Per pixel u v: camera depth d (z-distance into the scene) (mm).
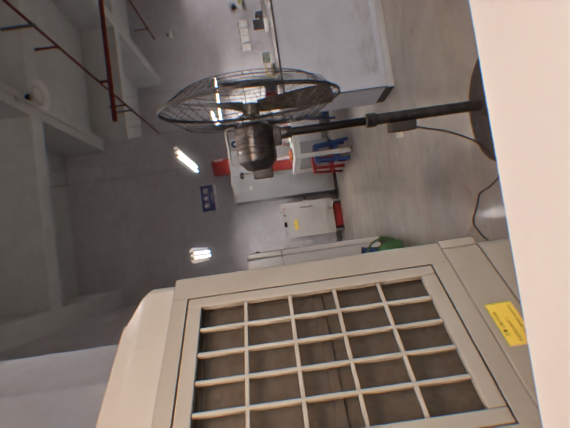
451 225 2456
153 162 7370
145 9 12297
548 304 379
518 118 384
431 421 659
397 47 2960
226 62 12187
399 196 3436
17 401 1601
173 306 919
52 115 5747
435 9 2257
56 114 5899
